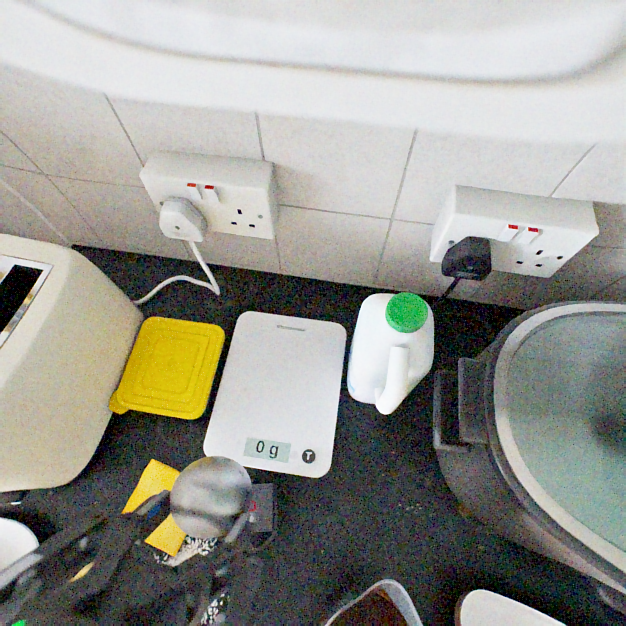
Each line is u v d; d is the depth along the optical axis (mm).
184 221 424
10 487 405
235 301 599
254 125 371
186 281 615
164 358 516
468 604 427
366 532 459
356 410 523
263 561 446
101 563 204
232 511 266
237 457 481
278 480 485
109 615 187
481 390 342
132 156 436
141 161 442
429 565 443
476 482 374
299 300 599
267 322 562
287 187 440
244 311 591
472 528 460
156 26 125
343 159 390
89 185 497
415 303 368
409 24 116
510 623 423
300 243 534
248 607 195
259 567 223
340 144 374
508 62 118
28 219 615
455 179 388
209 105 144
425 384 539
